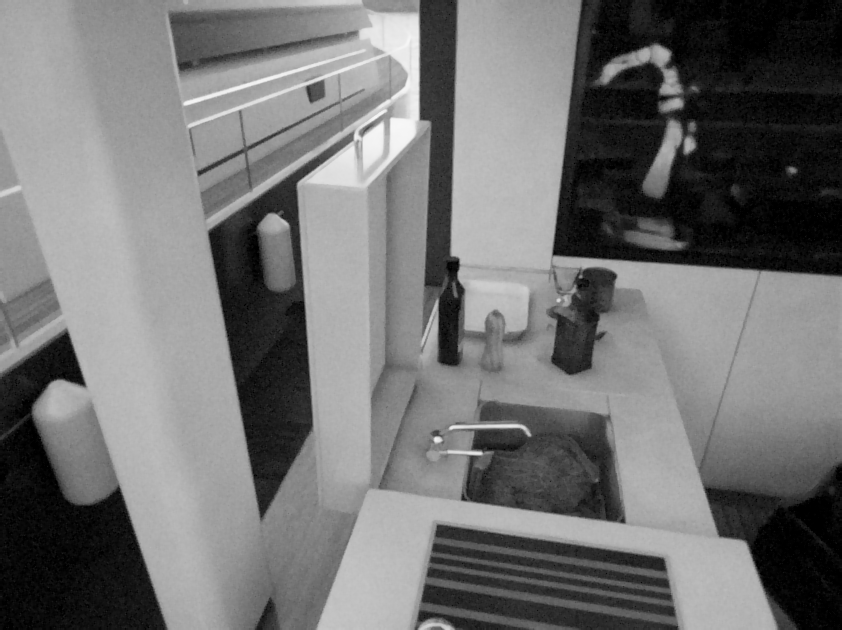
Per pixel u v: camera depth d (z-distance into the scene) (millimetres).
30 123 505
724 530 2182
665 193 4374
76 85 495
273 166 4979
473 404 1370
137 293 593
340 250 811
